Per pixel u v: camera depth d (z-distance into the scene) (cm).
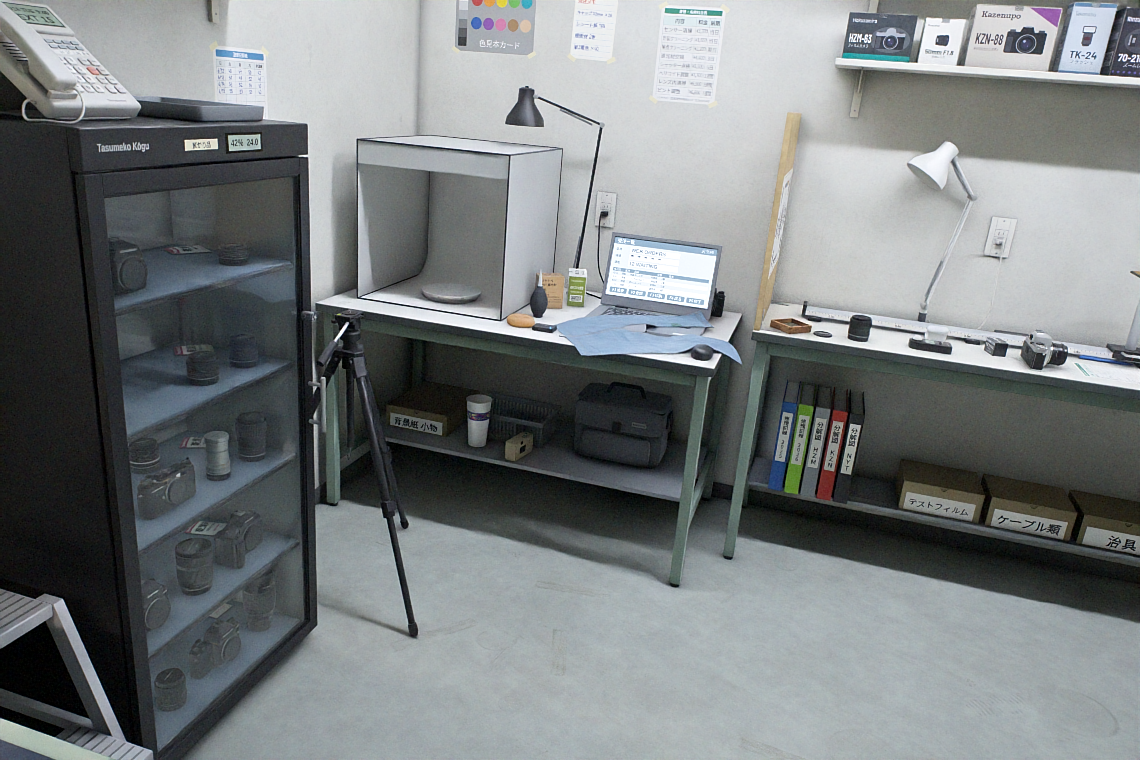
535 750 190.6
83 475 148.1
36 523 155.4
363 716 196.5
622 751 192.4
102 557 152.6
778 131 276.6
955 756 199.0
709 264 276.2
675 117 285.3
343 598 240.1
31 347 143.1
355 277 290.5
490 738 193.0
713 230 292.2
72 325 138.9
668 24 277.4
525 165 259.0
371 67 277.7
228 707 190.0
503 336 249.2
